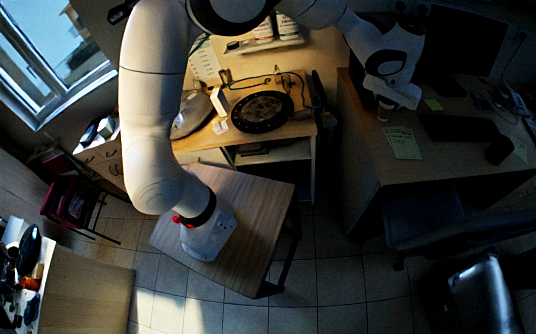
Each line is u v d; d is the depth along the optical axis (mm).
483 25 368
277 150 925
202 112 796
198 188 458
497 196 778
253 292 494
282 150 919
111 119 992
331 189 1366
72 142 1406
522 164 406
